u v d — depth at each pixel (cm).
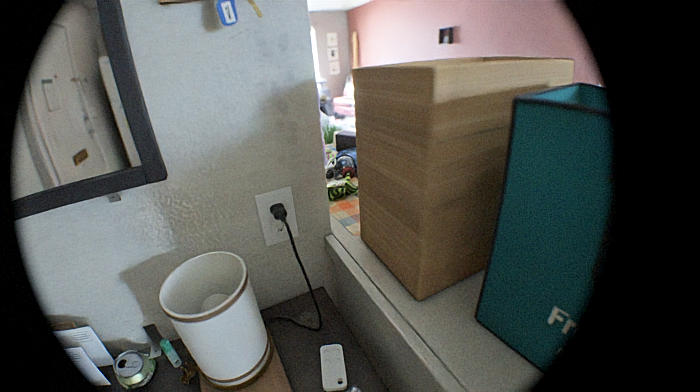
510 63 29.2
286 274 56.6
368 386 38.6
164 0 32.0
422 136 29.8
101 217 38.8
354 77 41.6
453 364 29.3
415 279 37.8
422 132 29.7
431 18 415.4
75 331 38.4
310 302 55.7
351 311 58.1
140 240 42.4
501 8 304.8
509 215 26.4
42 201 32.6
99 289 42.0
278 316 52.2
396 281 43.1
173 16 34.2
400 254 40.7
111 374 41.6
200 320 30.8
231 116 41.8
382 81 34.9
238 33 38.2
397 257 41.8
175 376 42.2
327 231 57.0
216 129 41.6
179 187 42.3
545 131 21.1
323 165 51.2
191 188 43.1
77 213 37.1
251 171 46.1
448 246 36.5
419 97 28.9
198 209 44.7
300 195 51.5
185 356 45.9
